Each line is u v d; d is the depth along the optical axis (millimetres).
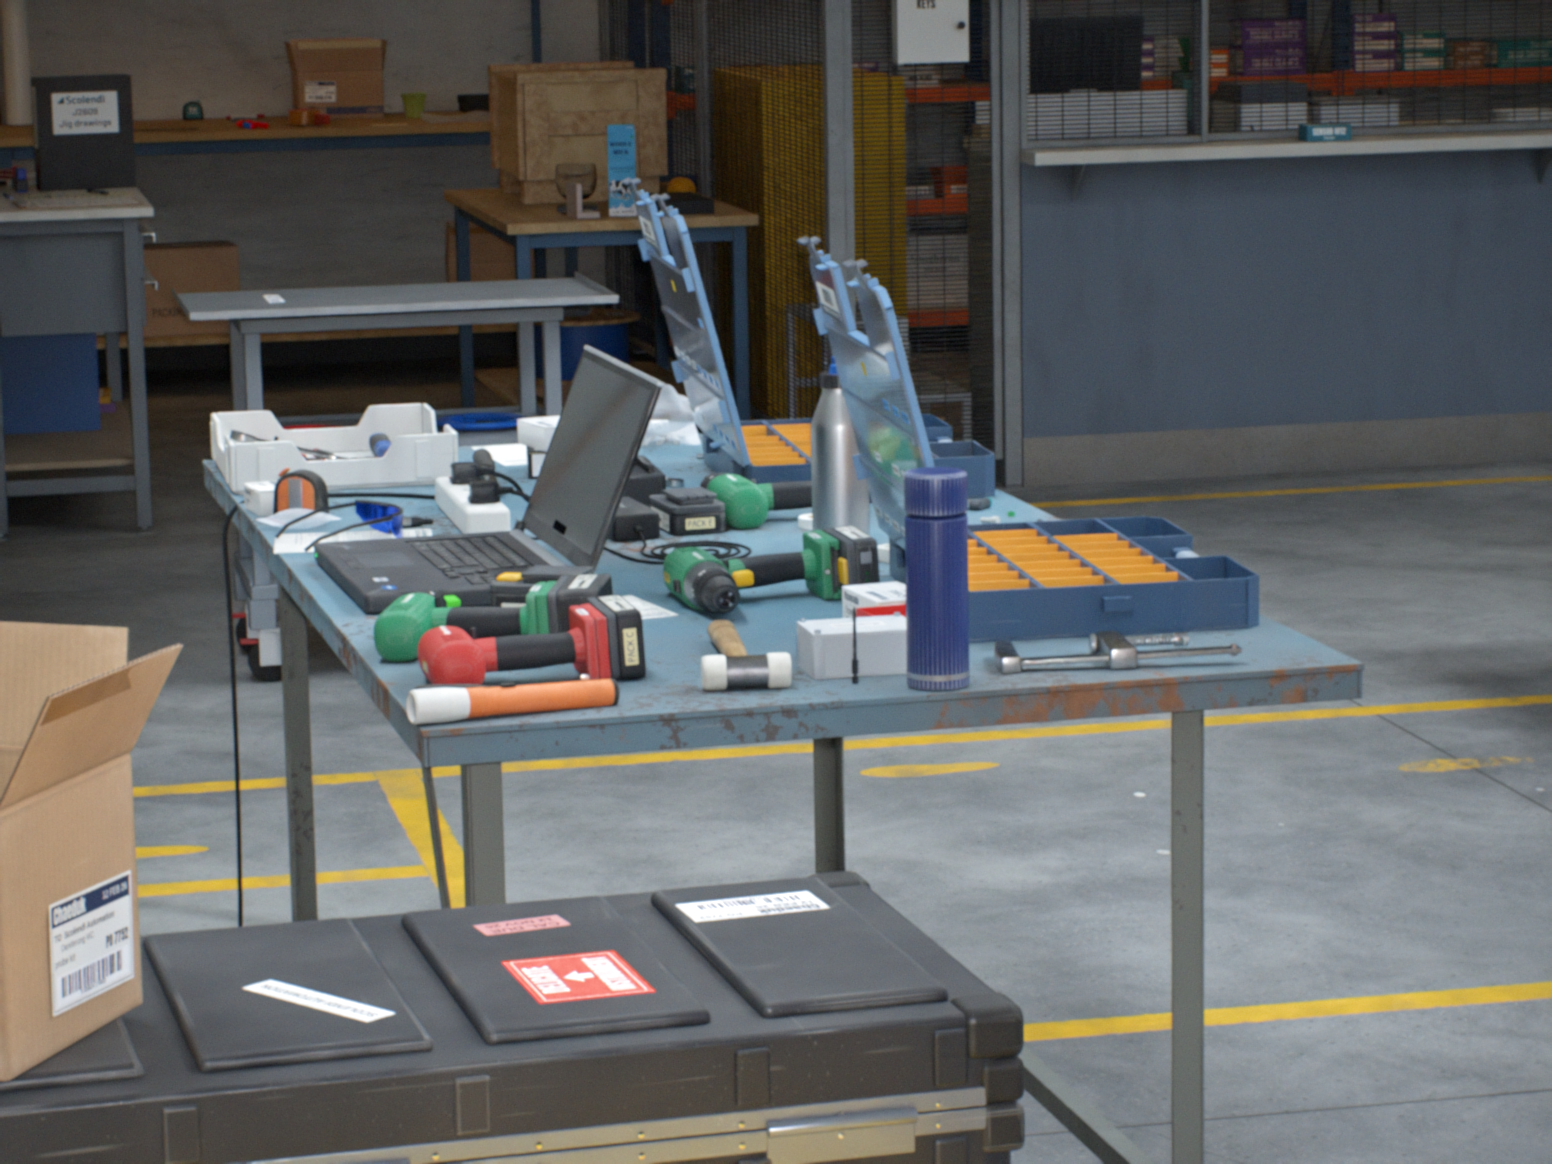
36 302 10536
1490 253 11354
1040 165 10882
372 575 4877
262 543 5380
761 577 4790
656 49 13861
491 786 4402
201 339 13433
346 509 5560
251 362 8486
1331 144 11050
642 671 4333
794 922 3332
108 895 3061
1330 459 11351
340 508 5354
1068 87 11016
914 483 4217
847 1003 3111
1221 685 4320
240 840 5724
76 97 11060
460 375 12762
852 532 4812
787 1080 3065
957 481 4215
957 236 14337
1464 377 11400
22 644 3123
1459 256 11335
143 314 10615
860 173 10941
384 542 5119
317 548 5094
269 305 8621
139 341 10567
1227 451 11280
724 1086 3052
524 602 4611
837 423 5060
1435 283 11334
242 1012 3099
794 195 12109
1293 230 11216
